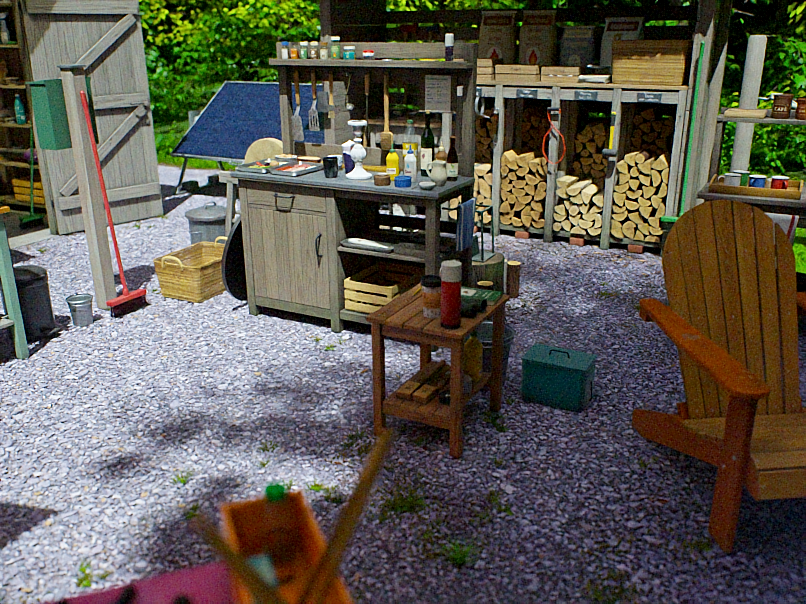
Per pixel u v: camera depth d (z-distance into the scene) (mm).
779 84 9575
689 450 2740
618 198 5681
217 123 7718
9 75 7142
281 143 4935
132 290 4999
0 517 2671
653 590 2316
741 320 2905
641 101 5375
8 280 3809
